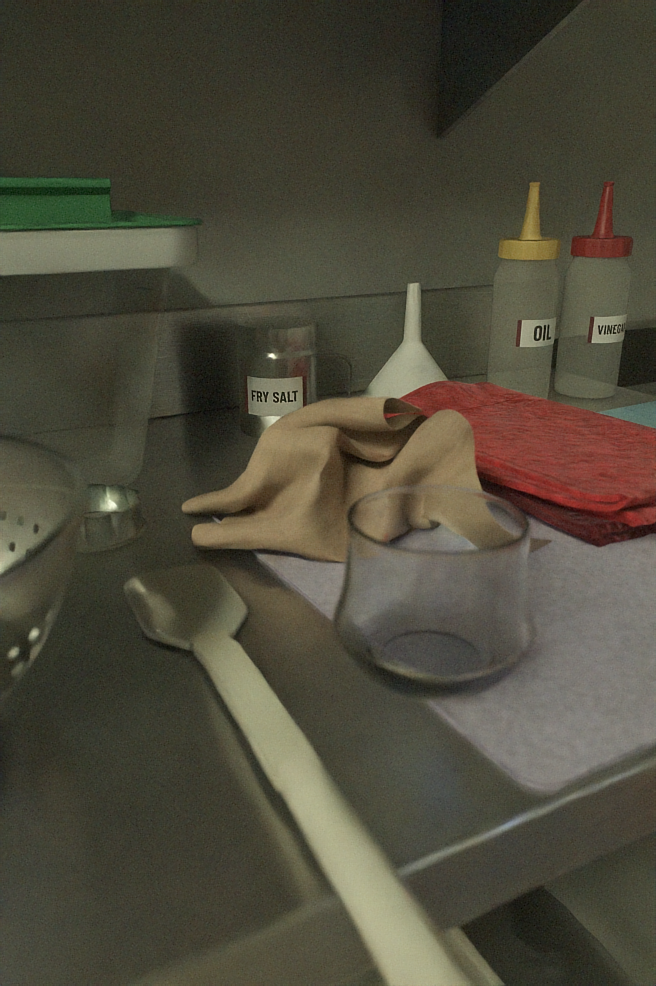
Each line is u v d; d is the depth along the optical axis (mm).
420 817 305
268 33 760
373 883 251
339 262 864
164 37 721
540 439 639
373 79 820
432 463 516
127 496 562
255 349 712
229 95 761
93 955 253
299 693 377
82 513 315
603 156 982
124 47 709
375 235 874
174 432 758
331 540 497
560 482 551
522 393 765
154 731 352
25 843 295
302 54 780
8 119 685
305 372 724
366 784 321
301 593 466
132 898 272
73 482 359
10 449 403
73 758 336
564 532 540
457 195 906
